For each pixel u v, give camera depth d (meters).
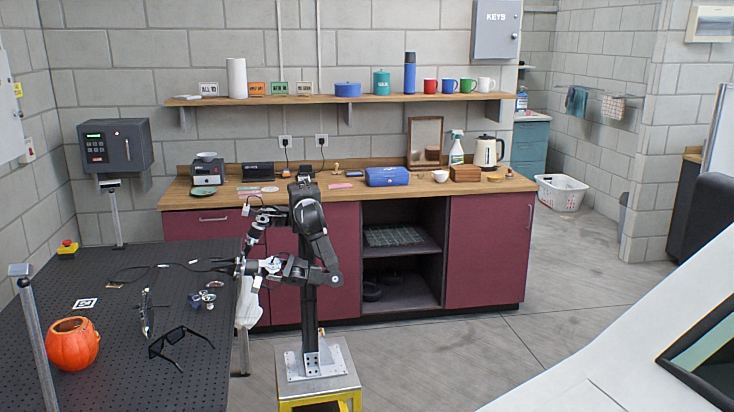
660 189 4.041
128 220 3.397
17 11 2.698
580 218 5.236
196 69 3.184
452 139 3.459
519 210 3.195
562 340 3.155
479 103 3.567
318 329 2.121
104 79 3.111
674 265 4.177
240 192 3.001
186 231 2.871
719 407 0.707
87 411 1.413
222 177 3.126
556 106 6.123
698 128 3.931
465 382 2.774
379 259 3.787
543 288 3.798
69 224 3.213
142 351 1.679
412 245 3.316
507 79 3.549
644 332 0.891
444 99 3.234
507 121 3.643
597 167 5.405
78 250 2.406
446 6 3.328
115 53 3.077
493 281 3.322
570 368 0.935
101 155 2.986
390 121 3.497
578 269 4.104
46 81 2.995
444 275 3.268
